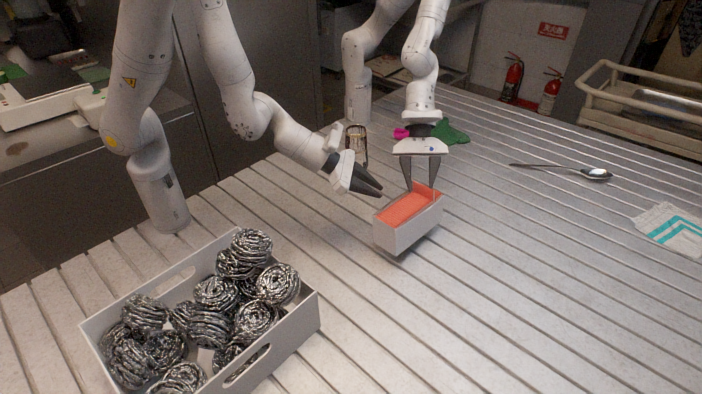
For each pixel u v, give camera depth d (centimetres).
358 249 92.7
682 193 108.2
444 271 88.1
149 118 81.5
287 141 76.5
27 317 78.8
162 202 91.0
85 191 139.8
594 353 71.9
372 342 74.0
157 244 94.5
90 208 143.7
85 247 148.7
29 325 77.4
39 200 130.0
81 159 134.2
